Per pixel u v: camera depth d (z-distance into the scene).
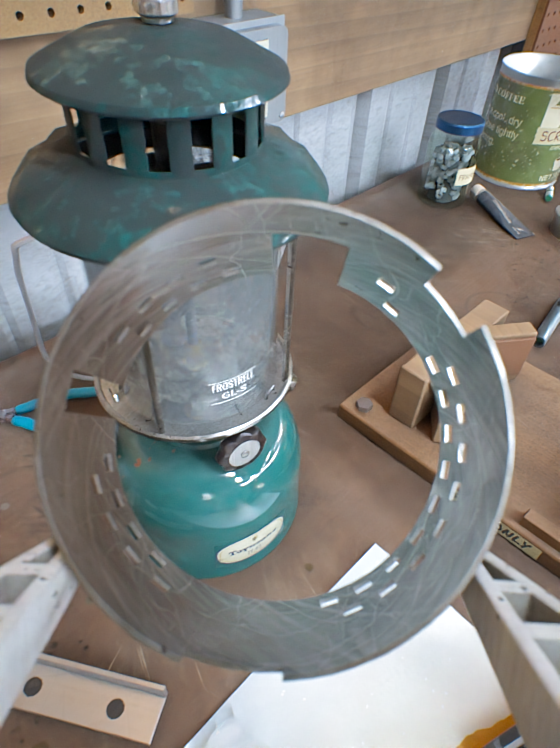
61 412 0.110
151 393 0.290
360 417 0.514
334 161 0.867
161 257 0.115
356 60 0.728
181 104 0.197
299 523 0.452
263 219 0.114
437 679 0.369
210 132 0.313
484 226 0.838
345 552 0.435
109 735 0.340
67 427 0.113
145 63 0.201
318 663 0.099
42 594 0.096
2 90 0.444
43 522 0.442
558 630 0.092
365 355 0.608
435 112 1.023
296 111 0.696
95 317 0.112
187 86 0.200
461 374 0.123
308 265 0.736
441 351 0.130
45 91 0.204
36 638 0.095
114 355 0.132
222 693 0.359
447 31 0.842
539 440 0.504
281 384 0.351
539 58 0.928
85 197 0.221
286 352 0.333
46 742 0.337
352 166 0.931
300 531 0.447
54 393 0.106
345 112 0.824
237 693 0.358
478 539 0.102
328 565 0.427
